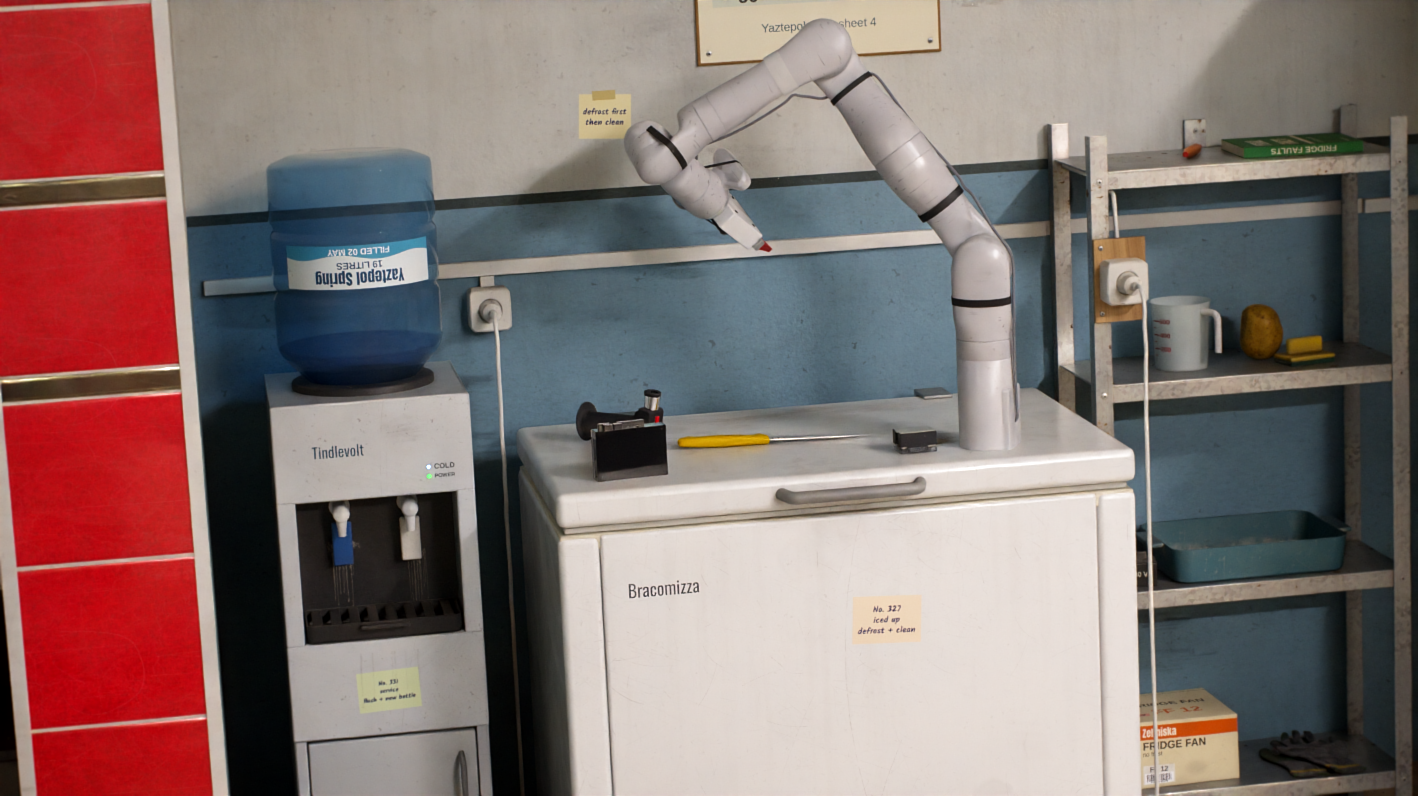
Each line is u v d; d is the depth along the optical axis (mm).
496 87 5387
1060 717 5031
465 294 5439
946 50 5507
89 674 3925
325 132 5352
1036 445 5028
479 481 5498
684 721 4928
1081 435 5089
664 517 4863
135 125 3822
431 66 5363
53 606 3904
